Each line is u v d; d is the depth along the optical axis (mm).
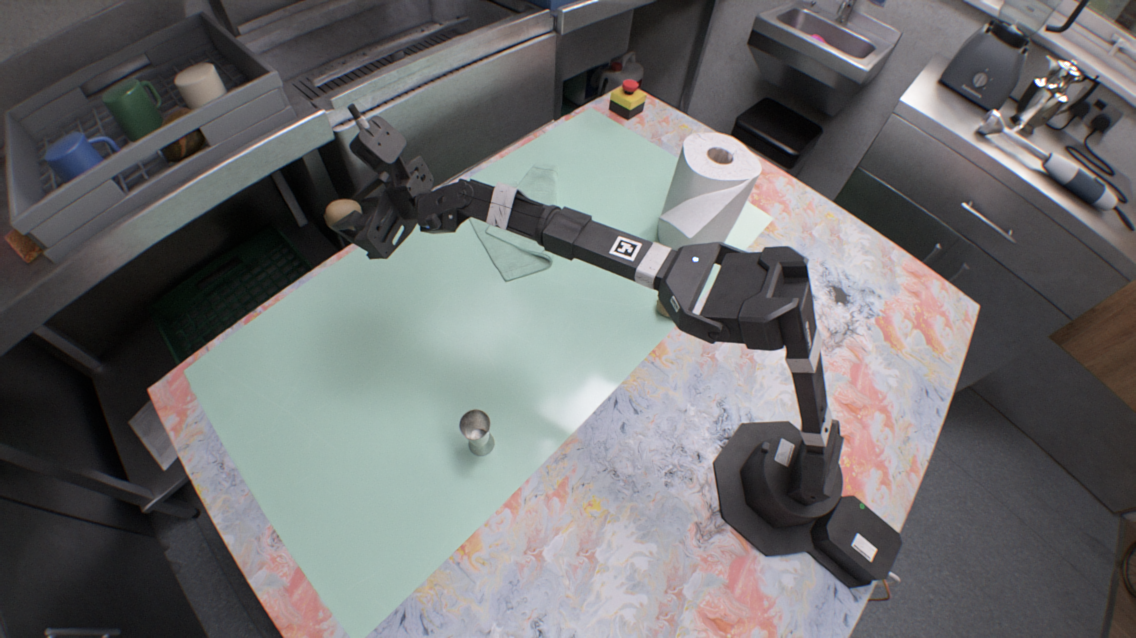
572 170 995
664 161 1033
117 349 1245
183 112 643
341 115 817
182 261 1332
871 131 1529
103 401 1150
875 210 1200
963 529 1305
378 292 795
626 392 721
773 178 1032
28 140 697
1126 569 1182
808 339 381
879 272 896
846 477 660
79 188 551
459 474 637
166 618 857
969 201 985
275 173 1344
